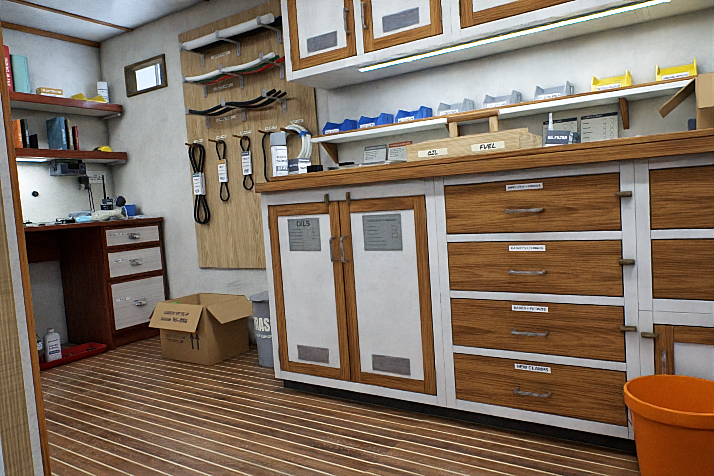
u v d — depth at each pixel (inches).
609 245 58.68
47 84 132.64
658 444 48.54
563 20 69.16
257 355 111.67
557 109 78.12
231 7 115.77
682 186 54.35
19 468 28.45
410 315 73.74
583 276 60.50
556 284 62.25
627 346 58.66
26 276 28.93
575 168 59.87
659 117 73.02
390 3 80.78
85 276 128.16
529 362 64.92
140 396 91.36
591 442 63.66
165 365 108.96
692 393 54.11
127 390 94.94
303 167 86.67
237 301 112.30
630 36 74.01
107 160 139.46
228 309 108.56
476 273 67.61
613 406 60.06
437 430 70.28
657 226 55.93
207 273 128.51
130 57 137.02
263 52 111.17
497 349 67.18
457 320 69.70
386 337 76.29
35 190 129.77
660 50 72.20
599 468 58.16
